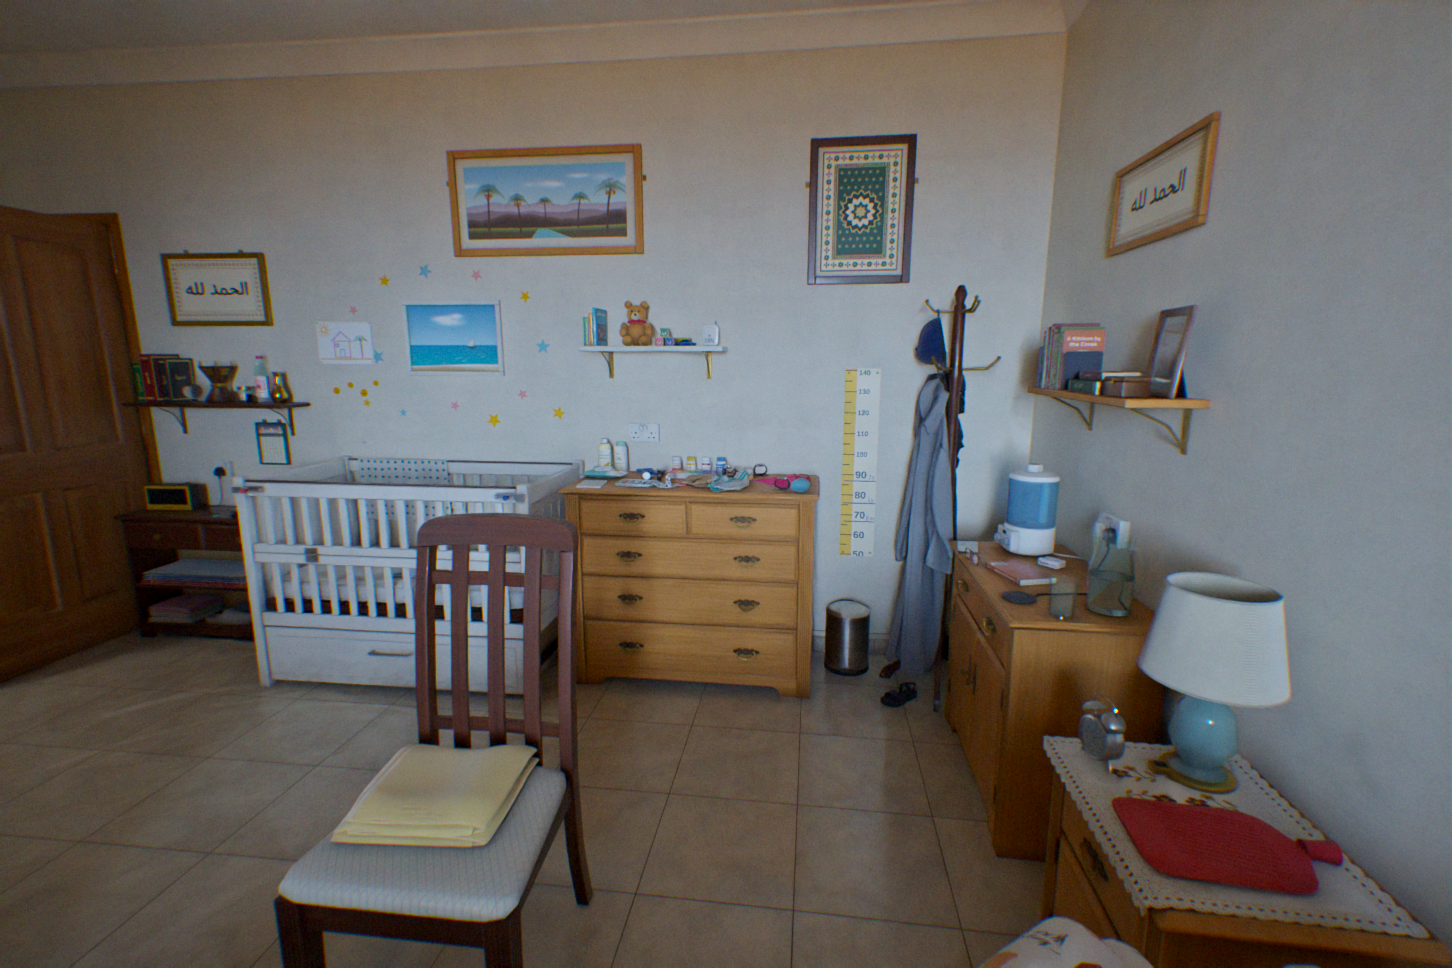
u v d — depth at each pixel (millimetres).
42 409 3177
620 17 2832
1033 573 2175
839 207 2967
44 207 3477
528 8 2765
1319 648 1317
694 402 3222
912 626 2782
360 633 2901
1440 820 1069
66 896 1856
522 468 3342
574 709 1654
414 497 2749
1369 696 1201
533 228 3159
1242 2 1618
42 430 3178
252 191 3318
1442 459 1075
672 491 2788
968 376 3037
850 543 3245
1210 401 1681
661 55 2949
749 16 2806
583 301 3204
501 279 3236
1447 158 1084
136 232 3437
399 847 1366
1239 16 1627
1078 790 1381
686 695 2917
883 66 2855
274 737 2608
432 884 1275
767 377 3155
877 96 2879
